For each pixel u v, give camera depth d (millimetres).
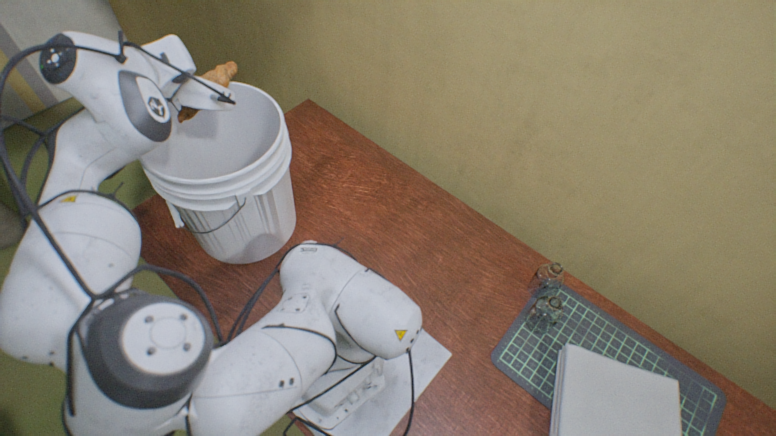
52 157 626
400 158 1487
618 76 836
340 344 738
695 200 888
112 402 378
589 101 906
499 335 1033
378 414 910
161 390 375
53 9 2263
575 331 1044
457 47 1043
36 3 2196
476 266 1141
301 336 538
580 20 819
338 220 1209
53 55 580
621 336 1042
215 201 881
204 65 2101
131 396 369
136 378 365
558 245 1234
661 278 1067
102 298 407
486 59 1010
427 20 1053
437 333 1029
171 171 1034
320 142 1384
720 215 874
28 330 397
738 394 978
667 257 1017
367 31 1213
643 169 920
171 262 1110
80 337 384
